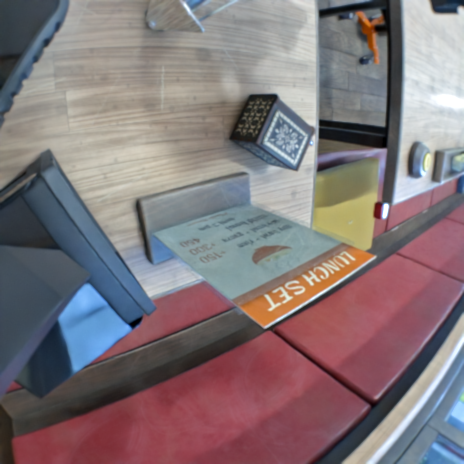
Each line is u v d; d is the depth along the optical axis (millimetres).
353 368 618
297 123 279
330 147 1027
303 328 762
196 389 591
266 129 261
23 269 51
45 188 127
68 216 138
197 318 713
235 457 442
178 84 242
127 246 264
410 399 405
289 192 362
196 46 237
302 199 379
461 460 436
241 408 544
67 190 132
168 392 582
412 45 441
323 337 724
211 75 256
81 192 226
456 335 522
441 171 620
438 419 526
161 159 257
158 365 695
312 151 363
